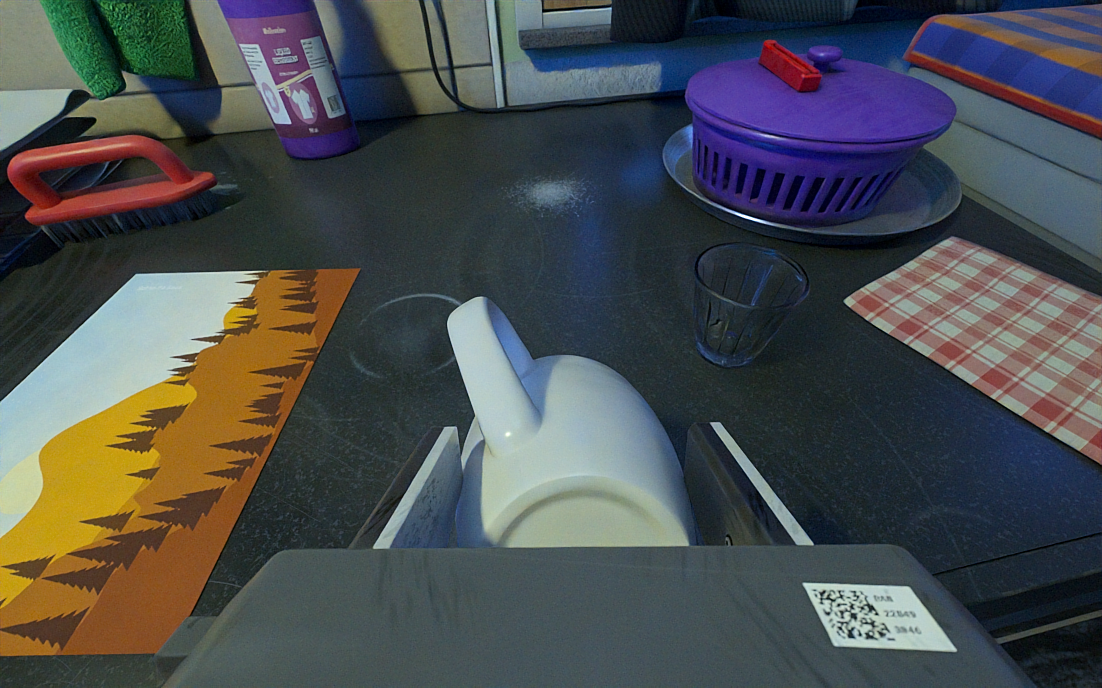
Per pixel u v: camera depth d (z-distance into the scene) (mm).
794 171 395
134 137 437
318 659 51
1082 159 449
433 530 106
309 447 283
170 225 479
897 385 306
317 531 246
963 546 232
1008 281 369
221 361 336
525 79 693
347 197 514
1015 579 221
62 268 428
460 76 666
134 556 238
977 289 365
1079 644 877
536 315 365
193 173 481
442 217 477
